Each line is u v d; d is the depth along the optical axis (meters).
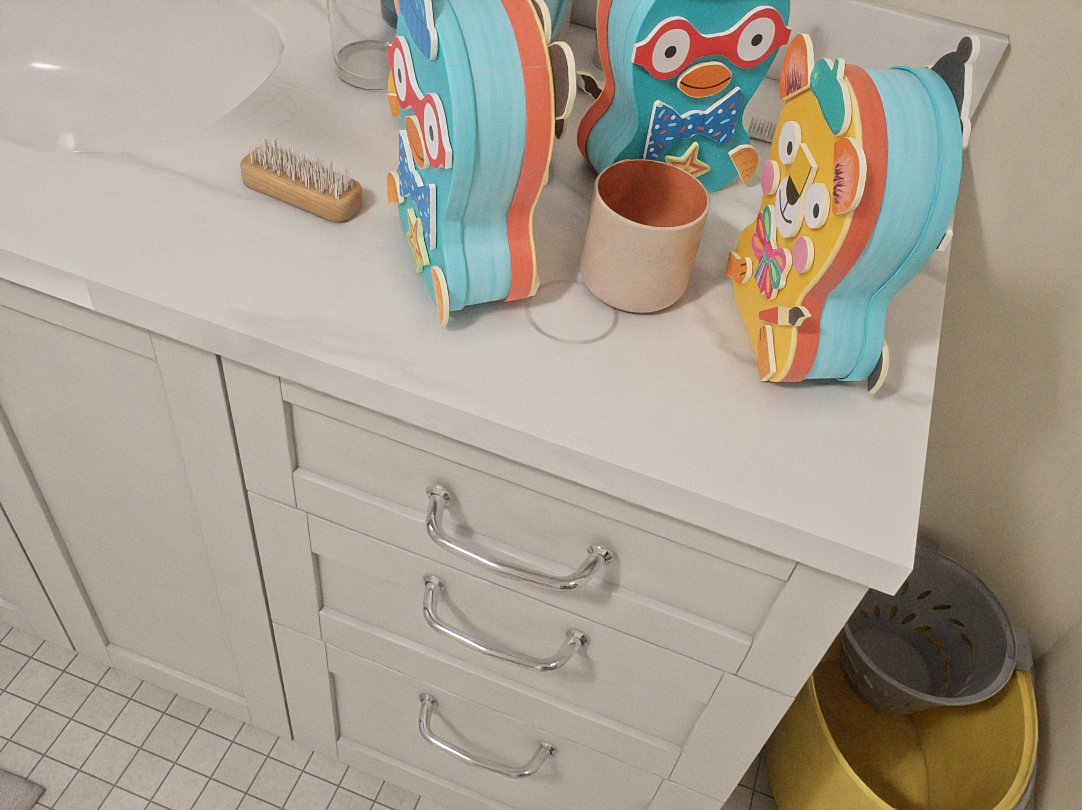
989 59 0.865
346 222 0.728
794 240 0.612
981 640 1.240
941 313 0.734
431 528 0.698
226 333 0.645
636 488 0.609
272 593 0.937
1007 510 1.240
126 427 0.832
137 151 0.756
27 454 0.930
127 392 0.792
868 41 0.890
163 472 0.863
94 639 1.193
